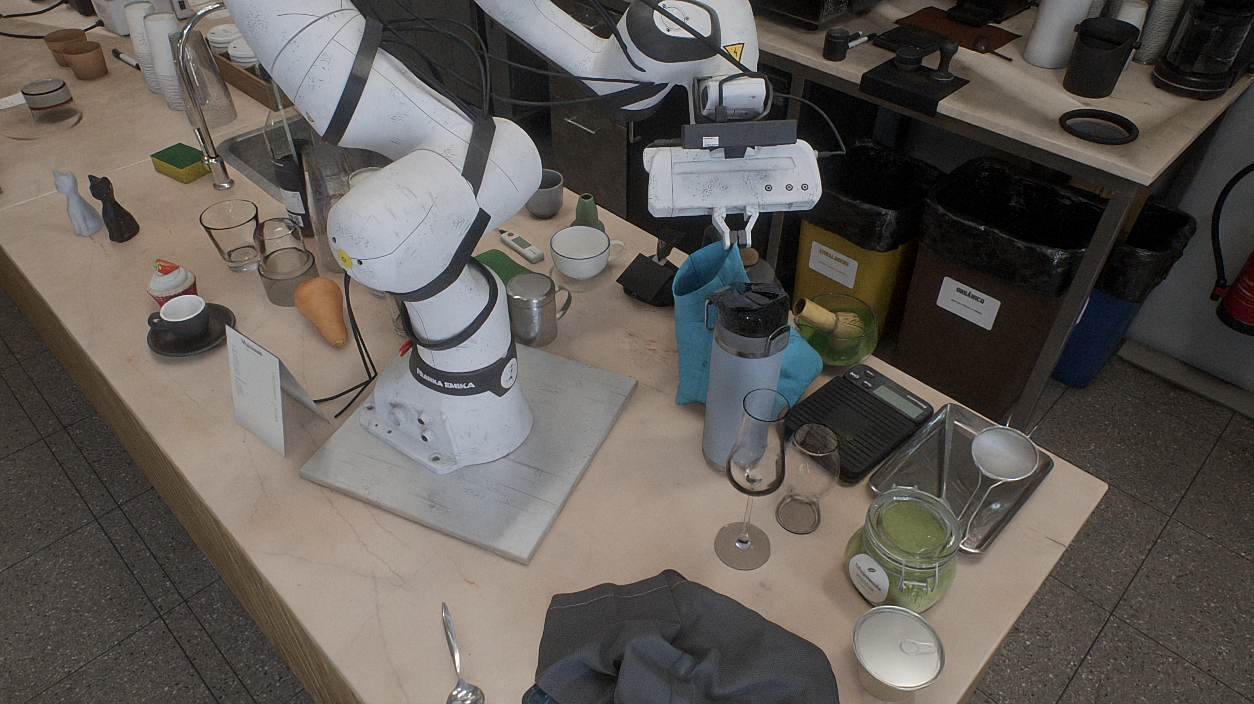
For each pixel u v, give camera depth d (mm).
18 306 2696
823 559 947
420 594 911
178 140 1678
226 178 1532
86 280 1329
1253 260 2248
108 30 2108
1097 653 1920
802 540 966
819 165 2465
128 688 1845
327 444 1055
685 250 2931
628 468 1045
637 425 1101
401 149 871
